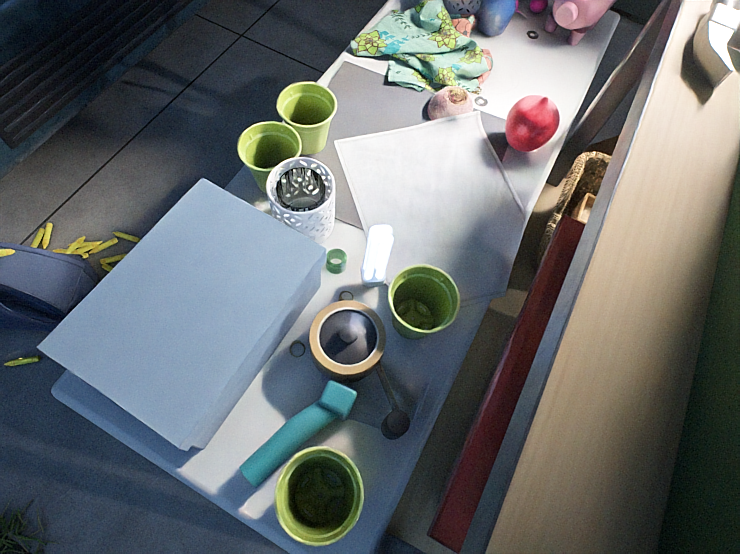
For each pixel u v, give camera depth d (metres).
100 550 1.131
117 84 1.807
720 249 0.369
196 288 0.543
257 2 2.080
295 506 0.537
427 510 0.692
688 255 0.366
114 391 0.486
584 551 0.269
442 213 0.741
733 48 0.485
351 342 0.575
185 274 0.550
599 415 0.305
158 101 1.782
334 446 0.579
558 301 0.379
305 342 0.636
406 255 0.704
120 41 1.410
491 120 0.840
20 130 1.261
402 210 0.738
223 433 0.577
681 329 0.337
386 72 0.881
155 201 1.583
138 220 1.545
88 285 1.321
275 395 0.602
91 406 0.581
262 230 0.584
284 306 0.544
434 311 0.654
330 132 0.801
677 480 0.284
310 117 0.782
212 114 1.772
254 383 0.607
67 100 1.345
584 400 0.309
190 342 0.514
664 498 0.285
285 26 2.022
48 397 1.280
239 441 0.574
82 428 1.250
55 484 1.187
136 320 0.521
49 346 0.502
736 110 0.444
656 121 0.430
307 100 0.754
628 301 0.344
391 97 0.848
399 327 0.619
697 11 0.510
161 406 0.482
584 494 0.283
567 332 0.330
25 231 1.499
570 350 0.324
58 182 1.590
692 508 0.261
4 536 1.117
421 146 0.800
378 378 0.619
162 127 1.727
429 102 0.849
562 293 0.380
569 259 0.606
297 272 0.561
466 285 0.690
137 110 1.755
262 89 1.847
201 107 1.783
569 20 0.883
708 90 0.453
